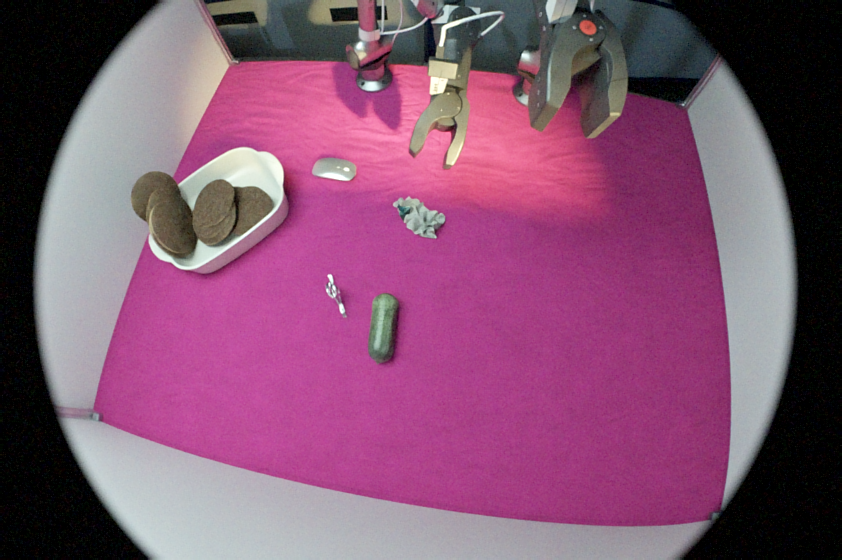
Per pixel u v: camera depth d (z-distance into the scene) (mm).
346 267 753
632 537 508
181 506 397
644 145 836
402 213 779
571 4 307
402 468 622
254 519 420
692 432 615
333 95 918
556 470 610
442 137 857
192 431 651
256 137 881
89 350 655
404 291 731
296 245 774
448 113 555
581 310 705
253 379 682
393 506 578
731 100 675
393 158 841
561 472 608
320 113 898
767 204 578
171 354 703
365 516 510
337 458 631
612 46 316
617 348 677
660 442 614
